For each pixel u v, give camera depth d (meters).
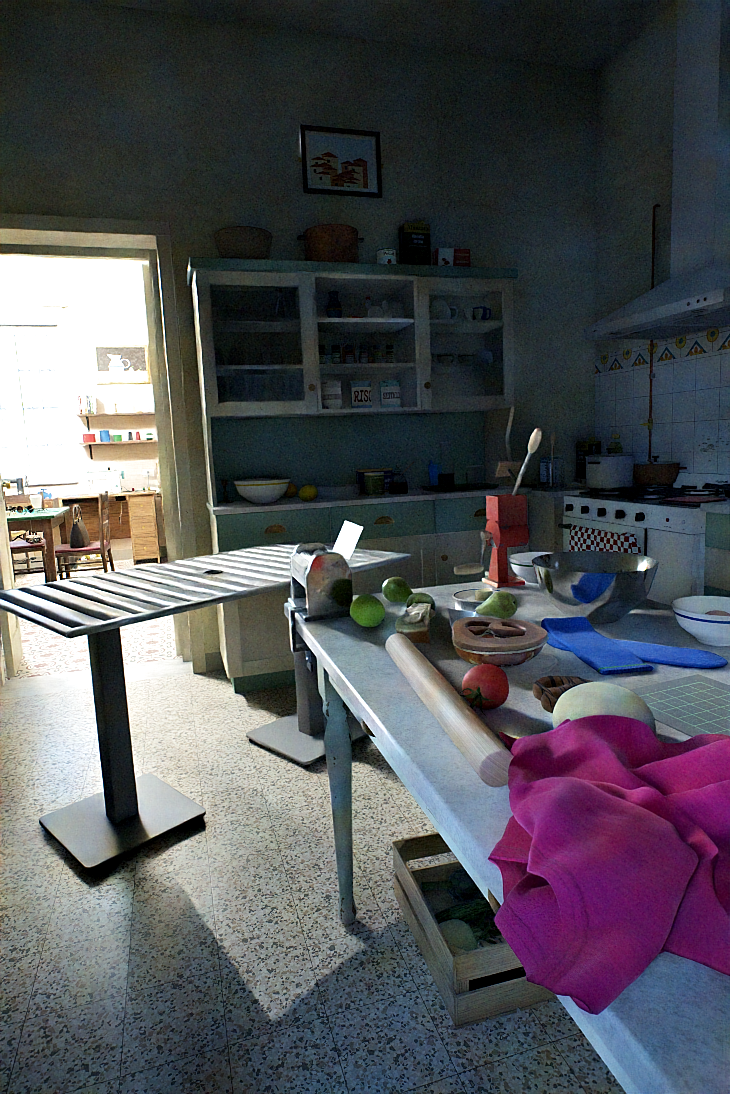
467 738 0.729
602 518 3.038
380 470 3.508
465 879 1.630
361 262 3.465
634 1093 0.516
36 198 3.004
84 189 3.055
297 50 3.245
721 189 2.723
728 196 2.737
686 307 2.601
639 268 3.520
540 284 3.774
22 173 2.976
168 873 1.823
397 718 0.877
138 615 1.696
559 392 3.895
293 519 3.063
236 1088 1.199
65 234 3.080
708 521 2.489
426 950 1.442
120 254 3.321
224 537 2.982
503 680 0.872
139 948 1.550
